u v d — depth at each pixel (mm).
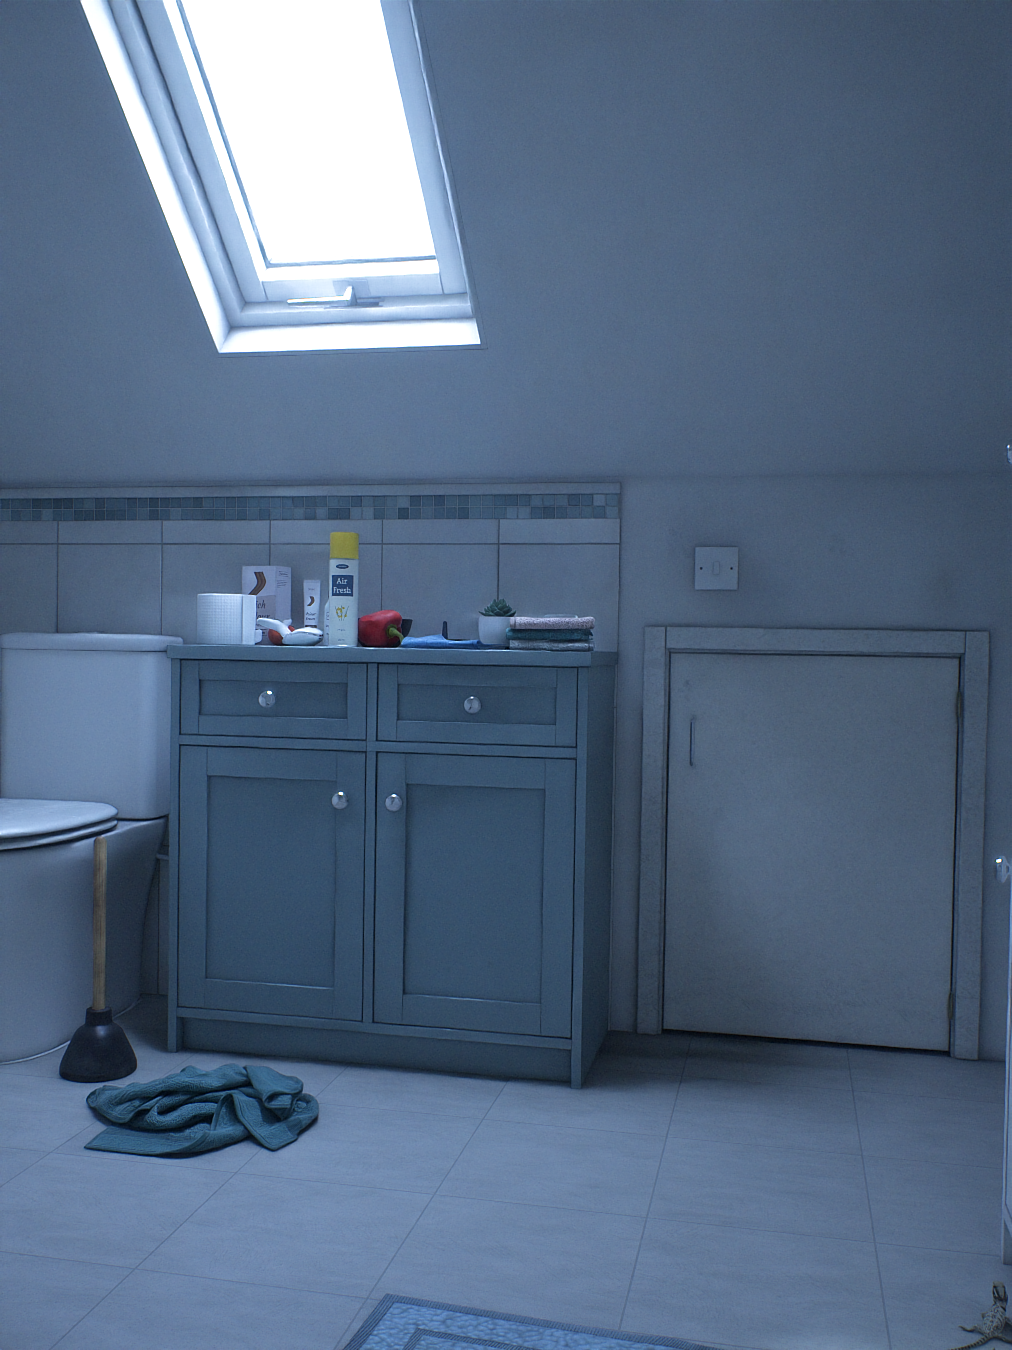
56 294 2489
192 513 2834
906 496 2525
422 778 2364
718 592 2606
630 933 2660
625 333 2364
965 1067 2470
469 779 2345
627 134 2065
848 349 2320
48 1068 2378
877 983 2561
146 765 2691
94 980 2354
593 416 2528
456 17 1960
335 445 2691
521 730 2323
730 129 2034
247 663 2430
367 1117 2160
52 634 2722
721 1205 1842
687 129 2044
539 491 2668
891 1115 2209
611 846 2653
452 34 1981
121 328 2531
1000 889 2506
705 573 2604
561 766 2309
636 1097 2276
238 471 2794
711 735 2618
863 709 2554
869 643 2534
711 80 1978
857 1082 2375
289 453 2729
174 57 2190
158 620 2857
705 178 2104
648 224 2185
